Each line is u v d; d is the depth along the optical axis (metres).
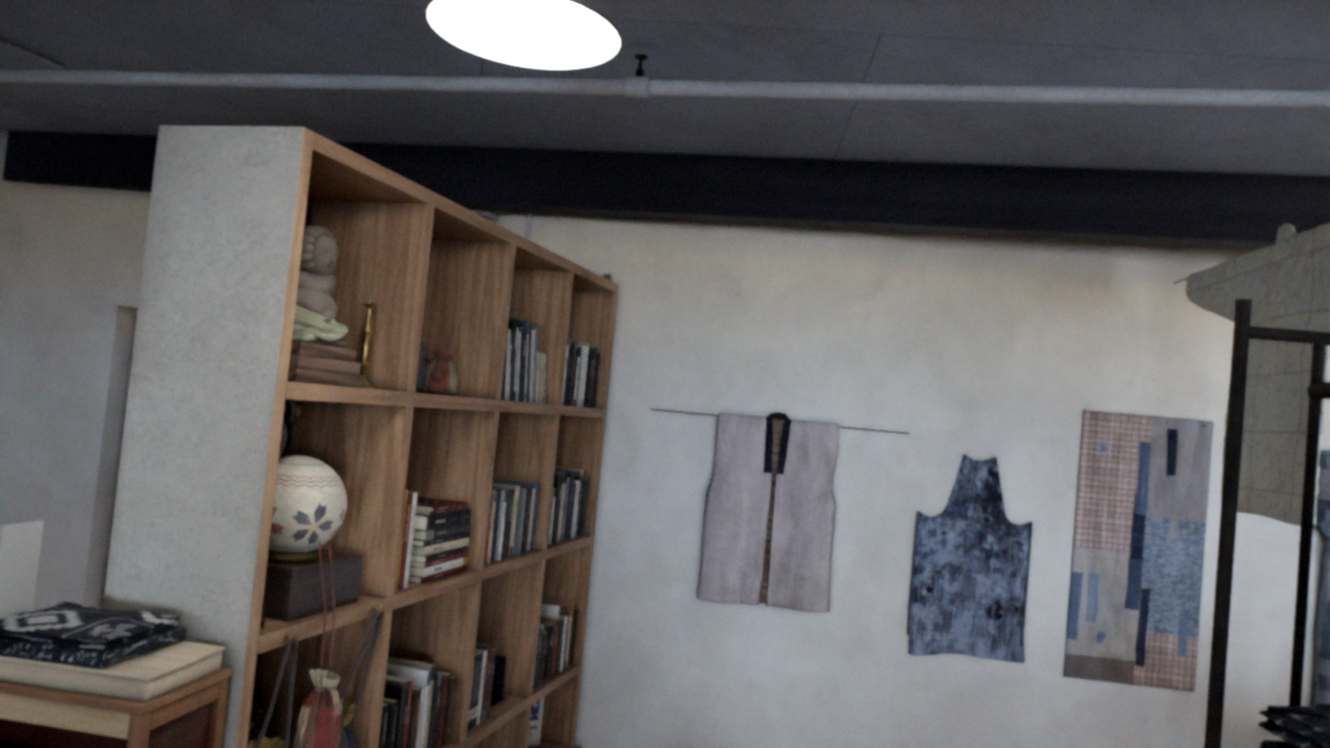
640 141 3.735
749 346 4.230
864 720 4.113
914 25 2.444
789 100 3.100
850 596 4.143
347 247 2.671
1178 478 4.052
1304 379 2.703
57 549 4.442
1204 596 4.026
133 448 2.147
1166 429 4.066
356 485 2.614
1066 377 4.114
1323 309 2.669
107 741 2.042
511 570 3.359
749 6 2.424
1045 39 2.454
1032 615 4.078
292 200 2.074
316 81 2.934
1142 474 4.066
